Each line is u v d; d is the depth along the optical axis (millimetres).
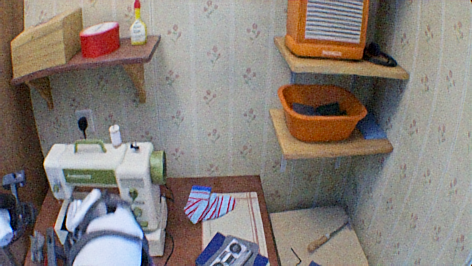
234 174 1160
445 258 500
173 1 844
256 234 923
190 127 1048
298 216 1167
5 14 595
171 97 989
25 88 850
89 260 260
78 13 765
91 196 403
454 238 475
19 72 670
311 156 843
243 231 932
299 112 948
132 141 1051
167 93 981
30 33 626
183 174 1138
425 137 679
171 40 900
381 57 839
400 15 754
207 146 1090
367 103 1047
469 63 424
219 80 979
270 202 1246
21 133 826
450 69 523
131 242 346
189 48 919
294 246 1045
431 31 592
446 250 504
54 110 954
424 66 660
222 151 1106
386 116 910
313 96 990
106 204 374
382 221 922
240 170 1154
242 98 1016
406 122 784
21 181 559
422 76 677
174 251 856
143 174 720
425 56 648
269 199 1238
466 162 461
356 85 1031
